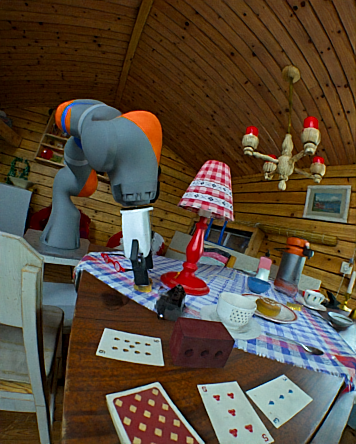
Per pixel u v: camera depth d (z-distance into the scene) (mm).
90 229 2306
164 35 892
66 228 784
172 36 882
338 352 242
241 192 2264
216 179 471
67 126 431
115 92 1800
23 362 288
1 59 787
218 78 1103
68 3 550
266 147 1544
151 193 345
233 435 95
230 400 140
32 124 1707
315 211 1304
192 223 2913
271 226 1643
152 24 821
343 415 119
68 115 411
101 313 257
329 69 586
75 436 68
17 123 1600
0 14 445
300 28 487
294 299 631
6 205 1061
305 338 304
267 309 400
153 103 1778
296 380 173
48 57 973
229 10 571
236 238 2157
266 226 1694
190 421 109
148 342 222
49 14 584
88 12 657
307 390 151
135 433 81
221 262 1336
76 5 581
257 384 168
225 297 360
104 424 87
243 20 596
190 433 89
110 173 319
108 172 321
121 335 219
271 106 1092
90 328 210
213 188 461
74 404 94
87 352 164
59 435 326
